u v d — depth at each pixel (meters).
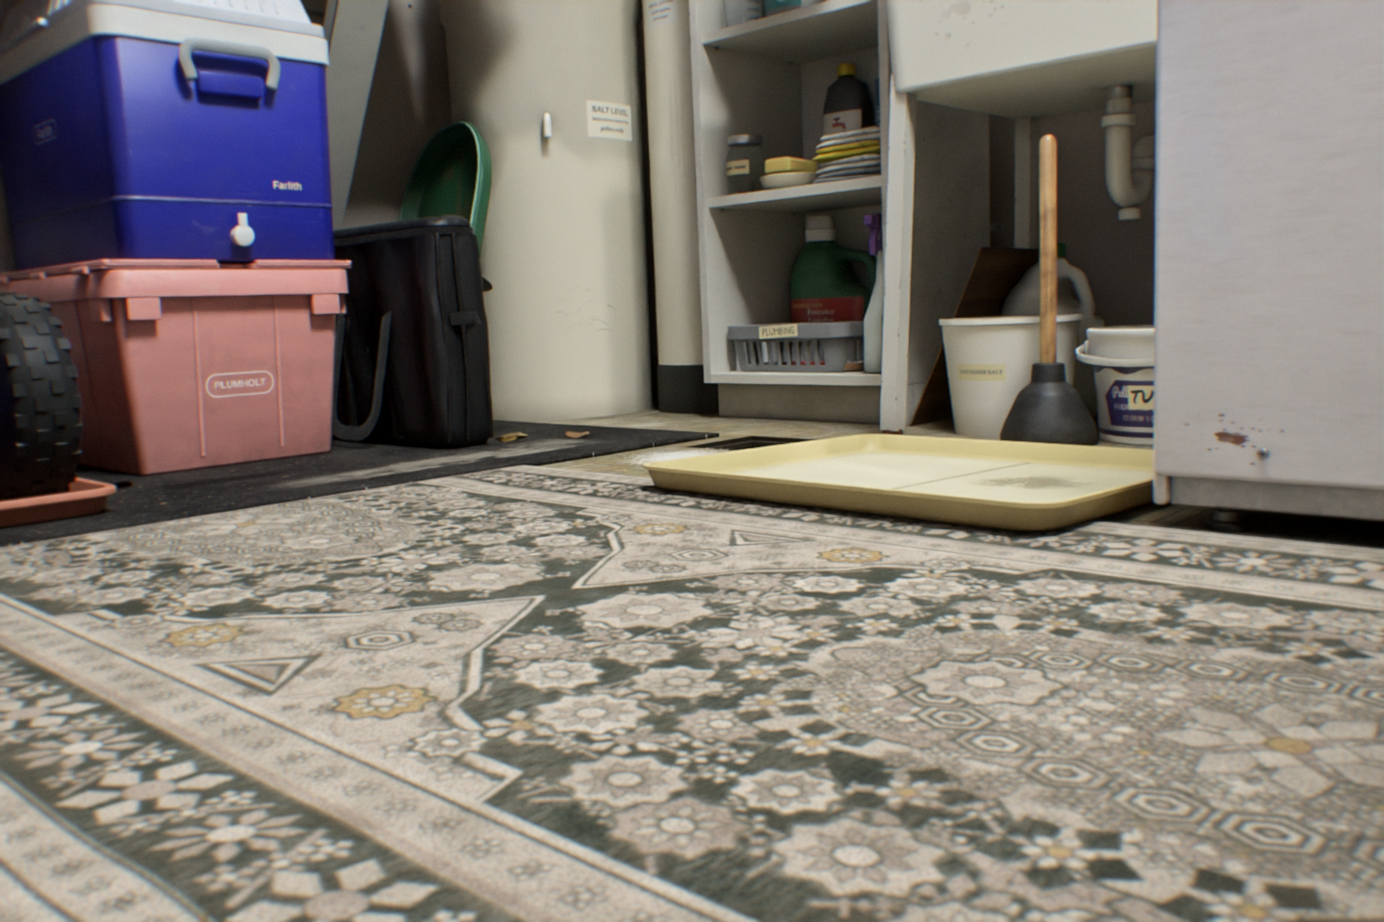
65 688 0.672
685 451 1.726
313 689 0.653
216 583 0.937
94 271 1.598
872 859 0.427
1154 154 1.818
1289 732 0.532
